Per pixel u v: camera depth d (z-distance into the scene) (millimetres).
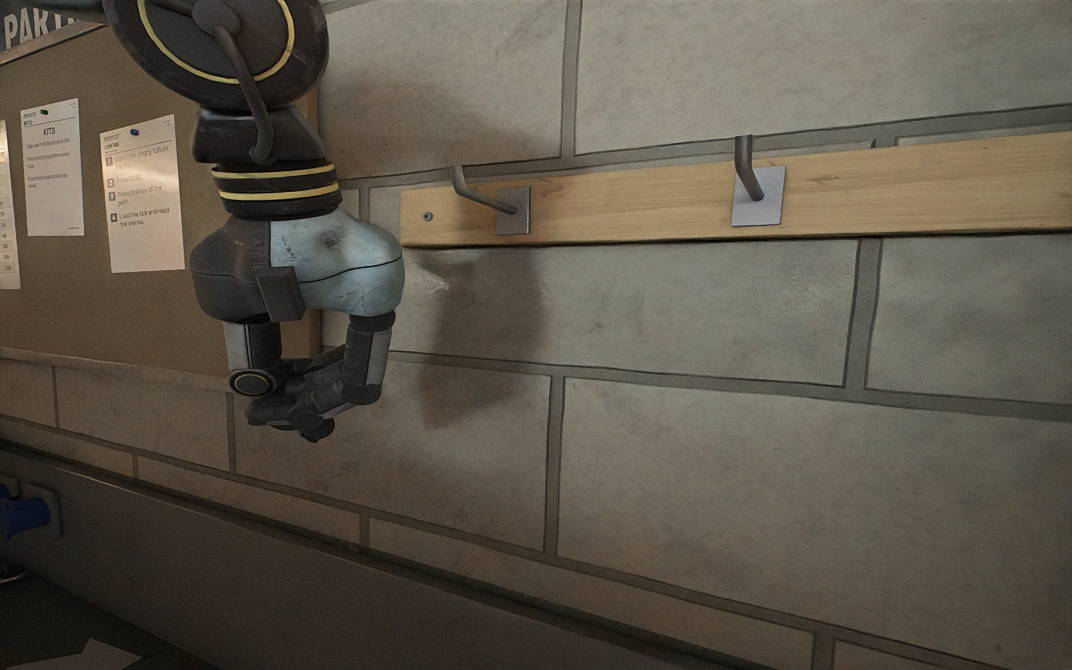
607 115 402
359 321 310
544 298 440
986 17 301
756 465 379
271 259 277
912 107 320
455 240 452
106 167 675
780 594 380
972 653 333
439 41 461
